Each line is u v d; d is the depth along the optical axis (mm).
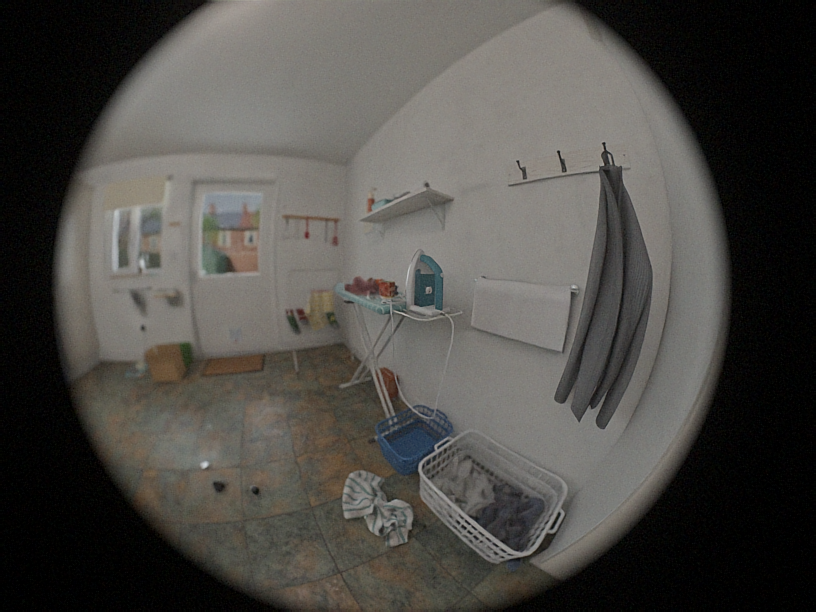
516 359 682
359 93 1037
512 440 645
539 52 330
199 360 1505
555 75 337
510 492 491
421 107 1025
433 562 278
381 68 801
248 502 425
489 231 773
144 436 416
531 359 625
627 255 275
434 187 1029
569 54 239
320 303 1922
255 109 984
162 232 1196
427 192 841
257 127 1217
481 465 744
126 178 747
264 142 1479
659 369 193
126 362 902
